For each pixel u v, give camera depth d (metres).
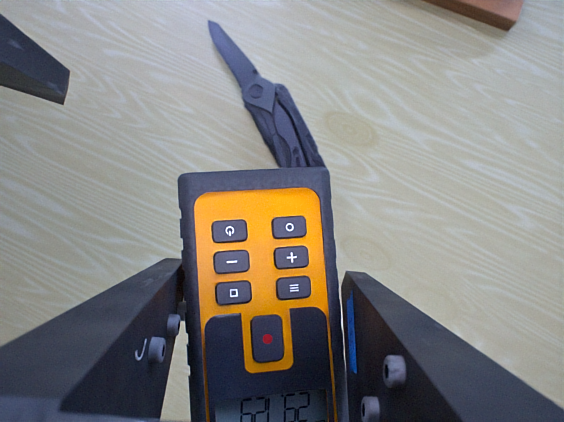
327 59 0.436
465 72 0.433
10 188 0.421
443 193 0.416
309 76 0.433
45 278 0.408
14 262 0.411
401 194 0.416
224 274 0.140
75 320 0.090
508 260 0.407
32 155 0.425
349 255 0.409
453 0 0.425
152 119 0.429
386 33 0.439
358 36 0.439
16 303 0.405
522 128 0.424
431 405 0.074
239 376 0.137
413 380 0.083
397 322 0.104
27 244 0.413
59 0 0.447
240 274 0.141
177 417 0.391
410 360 0.086
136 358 0.098
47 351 0.075
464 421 0.063
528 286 0.404
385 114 0.427
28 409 0.059
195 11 0.444
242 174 0.143
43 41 0.441
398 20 0.441
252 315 0.140
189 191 0.140
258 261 0.142
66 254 0.411
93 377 0.071
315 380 0.140
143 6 0.445
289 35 0.440
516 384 0.076
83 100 0.432
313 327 0.142
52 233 0.414
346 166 0.421
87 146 0.426
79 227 0.415
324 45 0.438
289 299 0.143
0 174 0.423
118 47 0.439
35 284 0.408
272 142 0.413
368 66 0.434
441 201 0.415
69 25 0.443
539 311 0.400
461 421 0.063
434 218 0.413
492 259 0.407
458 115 0.427
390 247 0.410
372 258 0.408
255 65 0.435
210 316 0.138
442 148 0.422
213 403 0.135
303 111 0.429
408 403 0.085
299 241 0.144
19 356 0.072
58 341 0.079
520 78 0.431
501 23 0.429
